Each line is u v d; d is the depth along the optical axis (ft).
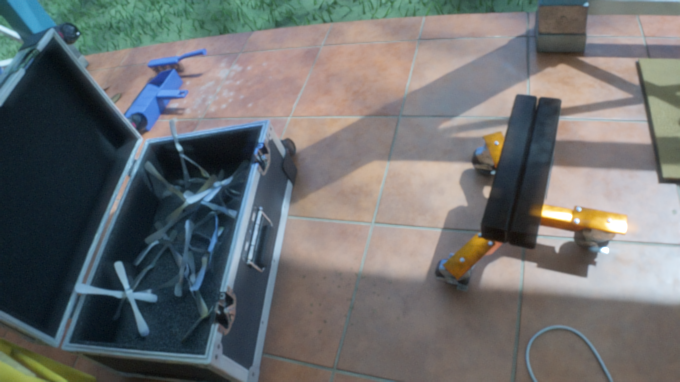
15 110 2.669
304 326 2.997
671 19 3.761
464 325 2.712
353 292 3.062
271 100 4.545
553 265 2.771
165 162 3.832
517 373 2.453
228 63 5.210
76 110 3.198
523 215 2.167
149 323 3.021
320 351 2.862
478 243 2.667
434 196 3.337
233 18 5.993
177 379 2.884
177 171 3.894
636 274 2.572
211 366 2.385
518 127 2.497
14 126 2.657
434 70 4.161
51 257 2.872
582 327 2.493
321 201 3.595
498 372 2.488
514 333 2.596
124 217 3.295
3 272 2.494
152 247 3.441
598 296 2.569
